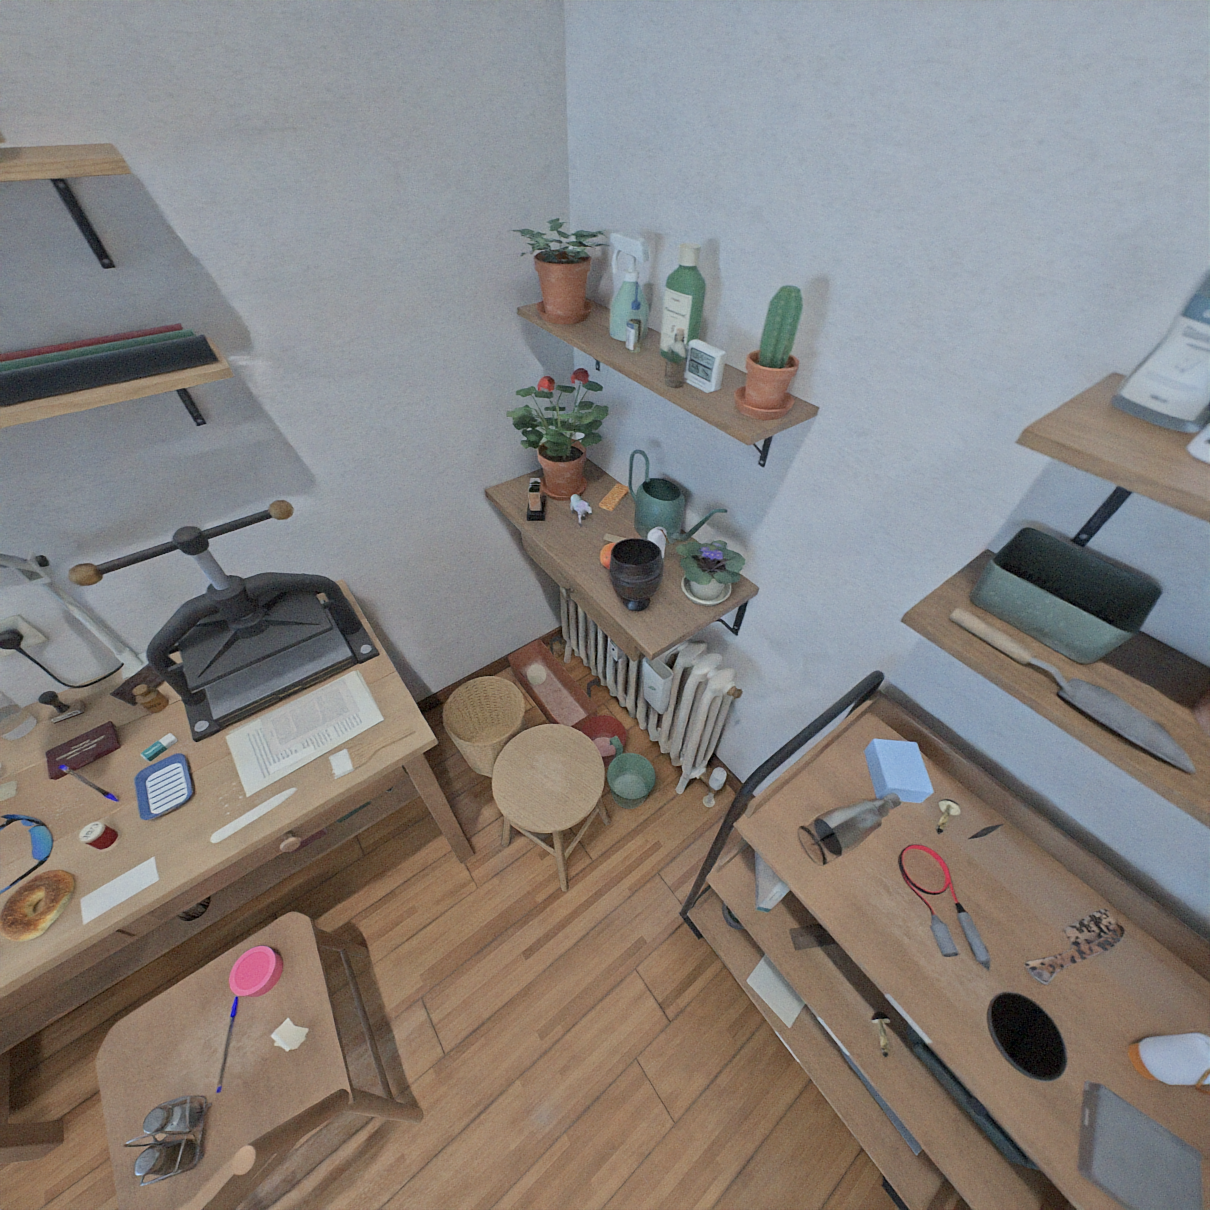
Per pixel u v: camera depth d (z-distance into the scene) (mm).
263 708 1163
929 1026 757
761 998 1306
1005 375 717
